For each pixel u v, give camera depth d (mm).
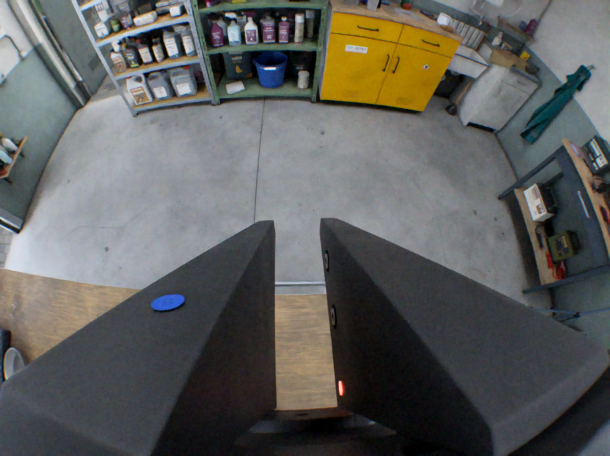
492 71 1457
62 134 1730
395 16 1114
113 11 1068
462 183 1724
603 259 700
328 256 81
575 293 1124
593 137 806
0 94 775
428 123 1968
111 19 991
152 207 1467
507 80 1376
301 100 1938
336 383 68
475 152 1894
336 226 80
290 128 1793
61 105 1607
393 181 1663
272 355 68
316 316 441
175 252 1363
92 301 405
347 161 1700
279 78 1763
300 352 413
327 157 1701
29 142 1279
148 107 1755
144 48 1253
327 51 1408
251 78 1896
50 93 1394
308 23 1347
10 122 985
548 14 864
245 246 57
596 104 782
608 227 682
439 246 1492
